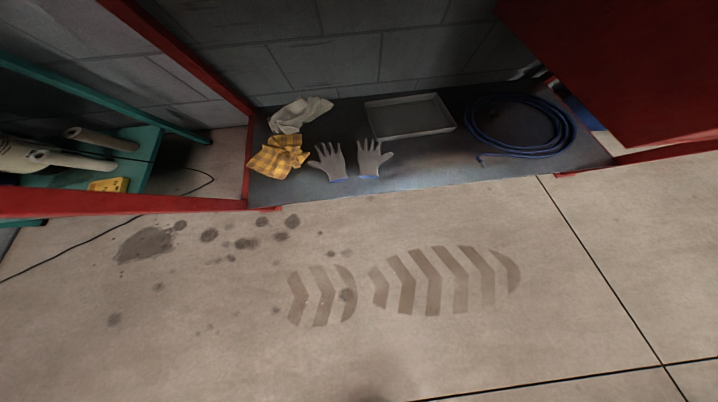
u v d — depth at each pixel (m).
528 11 0.320
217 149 0.784
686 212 0.620
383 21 0.439
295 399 0.455
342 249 0.600
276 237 0.622
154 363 0.492
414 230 0.619
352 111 0.641
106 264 0.601
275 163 0.542
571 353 0.477
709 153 0.711
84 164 0.495
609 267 0.557
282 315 0.529
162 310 0.542
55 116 0.630
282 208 0.665
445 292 0.542
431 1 0.408
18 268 0.603
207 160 0.762
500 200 0.655
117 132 0.617
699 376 0.453
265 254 0.600
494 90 0.665
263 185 0.529
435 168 0.537
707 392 0.441
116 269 0.593
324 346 0.497
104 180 0.522
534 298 0.530
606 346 0.481
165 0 0.350
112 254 0.613
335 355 0.488
